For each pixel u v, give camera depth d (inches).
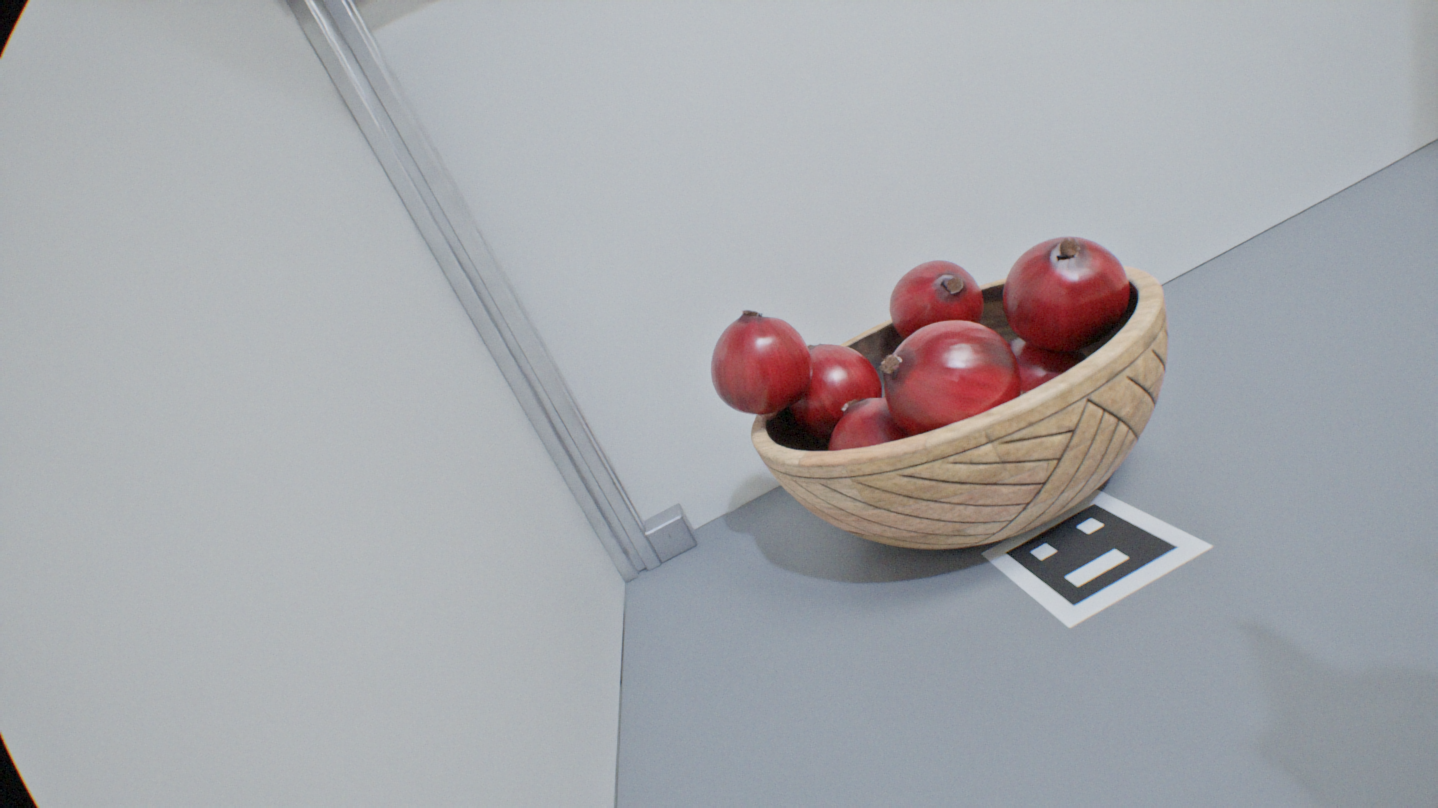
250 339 10.22
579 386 24.71
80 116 8.81
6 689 4.88
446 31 21.69
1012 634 13.98
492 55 22.04
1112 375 13.56
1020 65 24.95
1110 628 12.96
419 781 9.09
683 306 24.74
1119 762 10.50
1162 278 27.69
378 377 13.75
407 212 21.11
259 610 7.88
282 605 8.26
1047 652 13.13
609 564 24.09
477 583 13.57
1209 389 19.02
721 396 19.09
